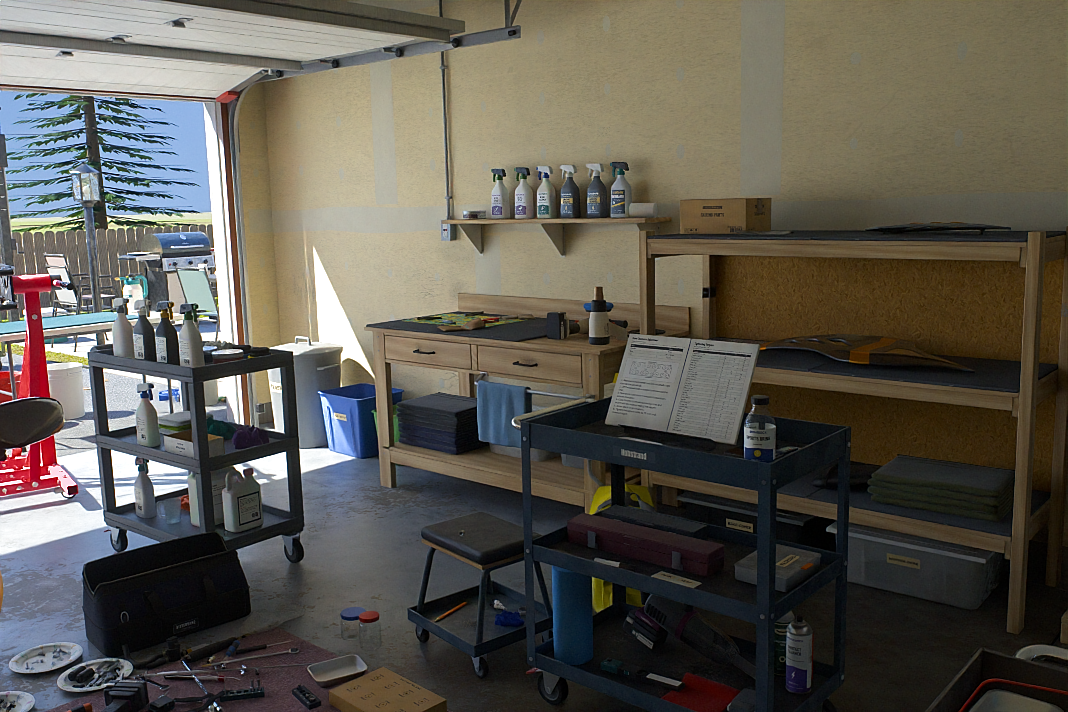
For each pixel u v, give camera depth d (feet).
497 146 16.932
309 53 17.026
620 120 15.202
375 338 16.346
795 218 13.535
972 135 11.892
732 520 13.042
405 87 18.218
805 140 13.289
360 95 19.067
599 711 9.225
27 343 16.904
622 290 15.619
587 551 9.170
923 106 12.220
